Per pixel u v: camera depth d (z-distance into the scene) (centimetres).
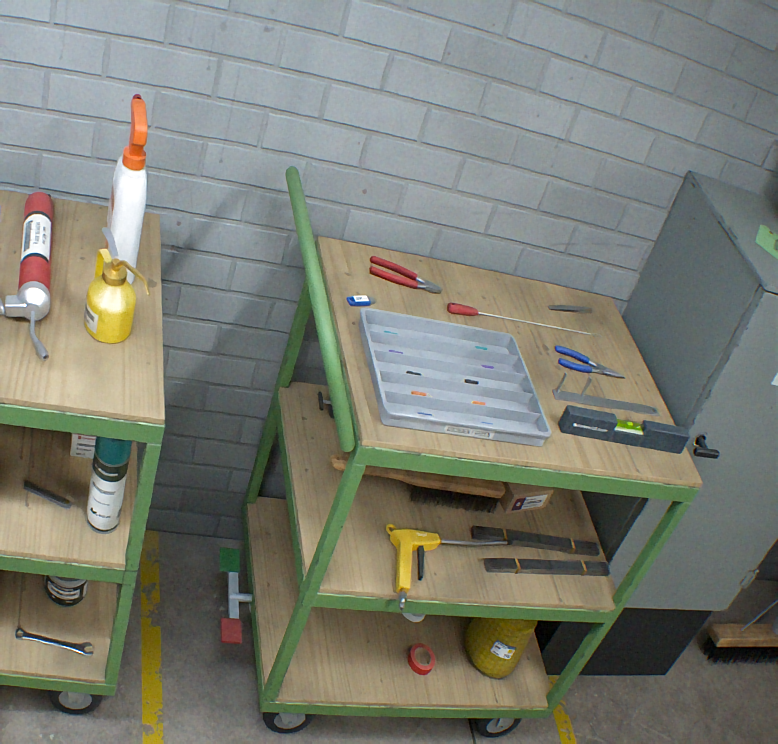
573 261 195.3
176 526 237.3
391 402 152.2
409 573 171.3
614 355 180.1
